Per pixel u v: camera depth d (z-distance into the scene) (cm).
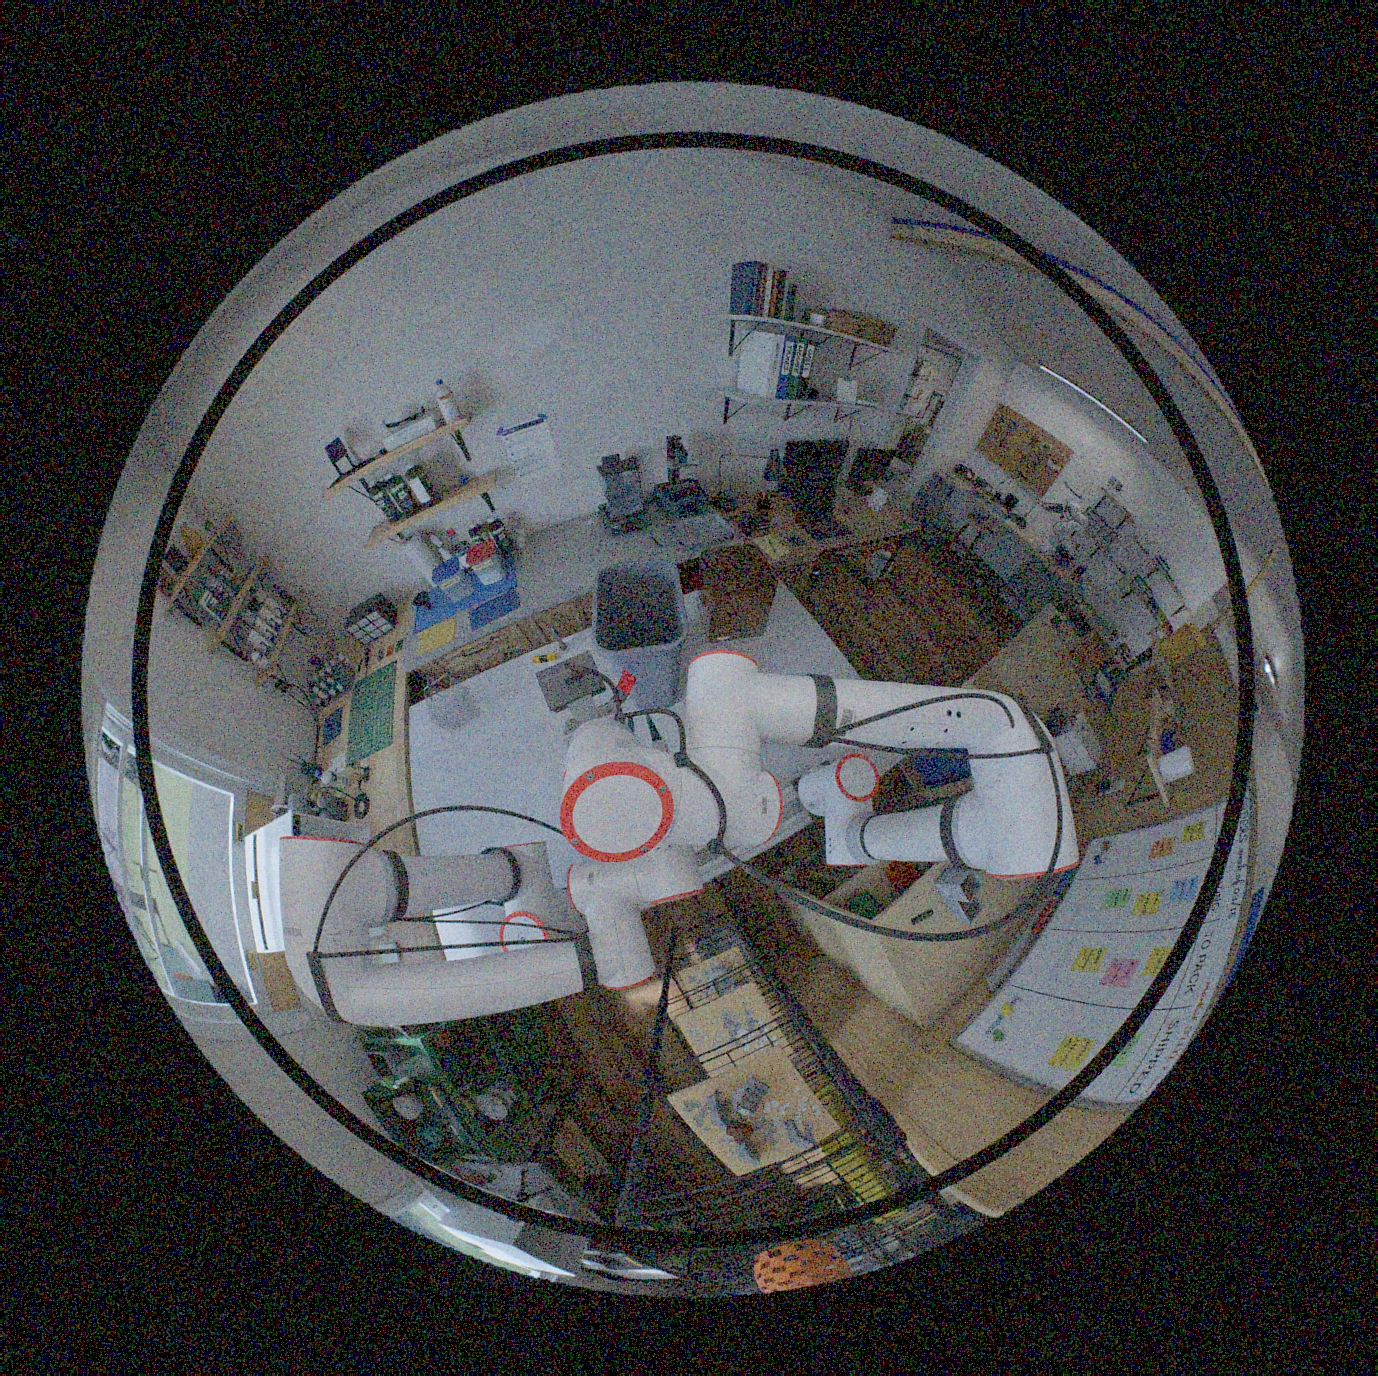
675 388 108.8
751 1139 23.5
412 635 109.0
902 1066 33.7
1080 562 159.6
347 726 92.3
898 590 247.1
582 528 141.1
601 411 106.0
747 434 143.8
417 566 110.4
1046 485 158.4
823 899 84.5
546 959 28.0
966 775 116.3
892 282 68.6
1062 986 22.8
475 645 119.2
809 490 153.2
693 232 46.2
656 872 36.9
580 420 105.7
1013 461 176.5
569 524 143.3
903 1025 46.1
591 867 38.3
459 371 65.1
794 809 83.7
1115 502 98.0
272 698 68.0
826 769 70.5
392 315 33.3
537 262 42.6
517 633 126.8
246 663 55.6
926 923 54.2
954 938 12.6
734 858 21.7
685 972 85.9
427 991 18.6
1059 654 107.4
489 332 58.5
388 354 44.3
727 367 106.3
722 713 27.2
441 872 34.9
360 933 18.7
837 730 27.1
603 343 80.4
